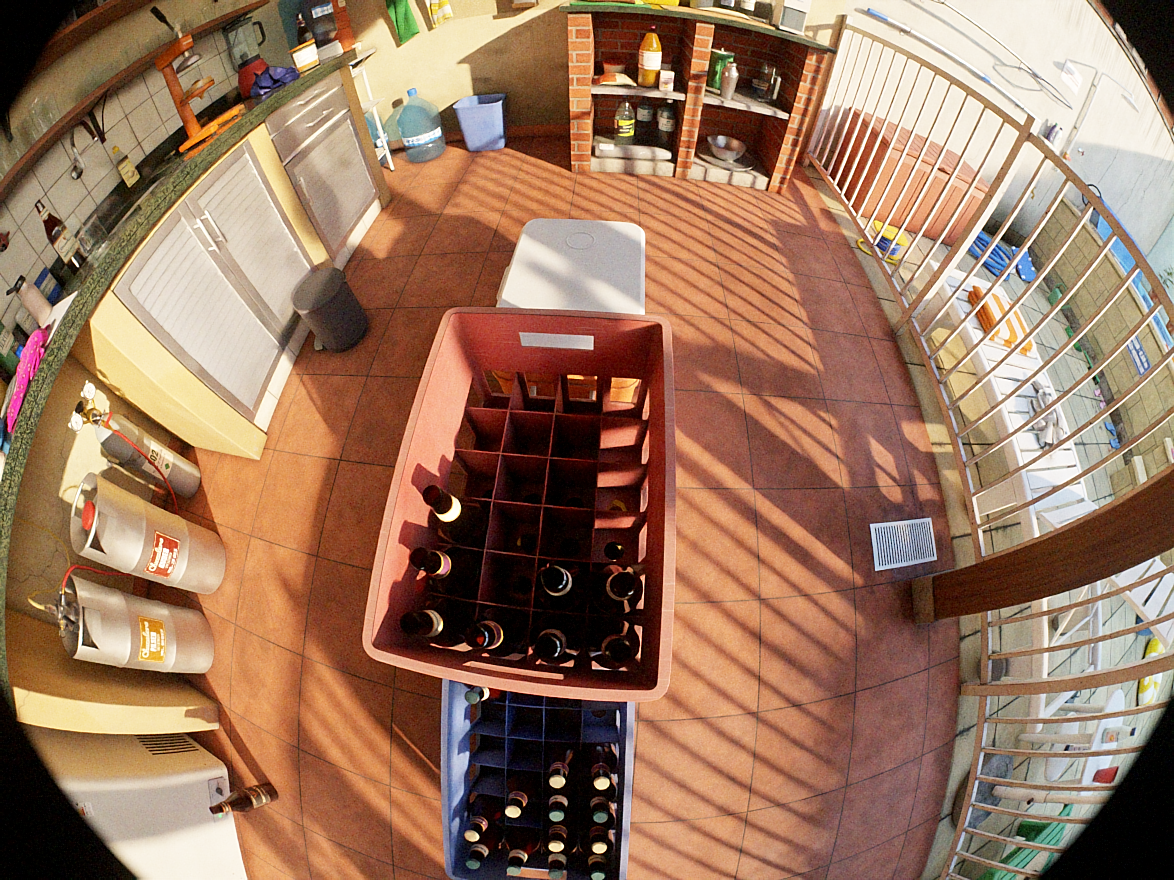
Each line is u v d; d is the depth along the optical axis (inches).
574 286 37.42
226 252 33.75
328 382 50.08
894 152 56.52
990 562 24.04
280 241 43.83
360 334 53.00
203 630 29.86
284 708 28.41
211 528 38.41
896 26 42.32
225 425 37.14
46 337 10.46
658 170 74.20
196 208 26.92
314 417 47.31
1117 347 13.37
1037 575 17.44
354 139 54.97
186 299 28.83
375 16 52.31
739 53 58.07
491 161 79.30
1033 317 62.20
